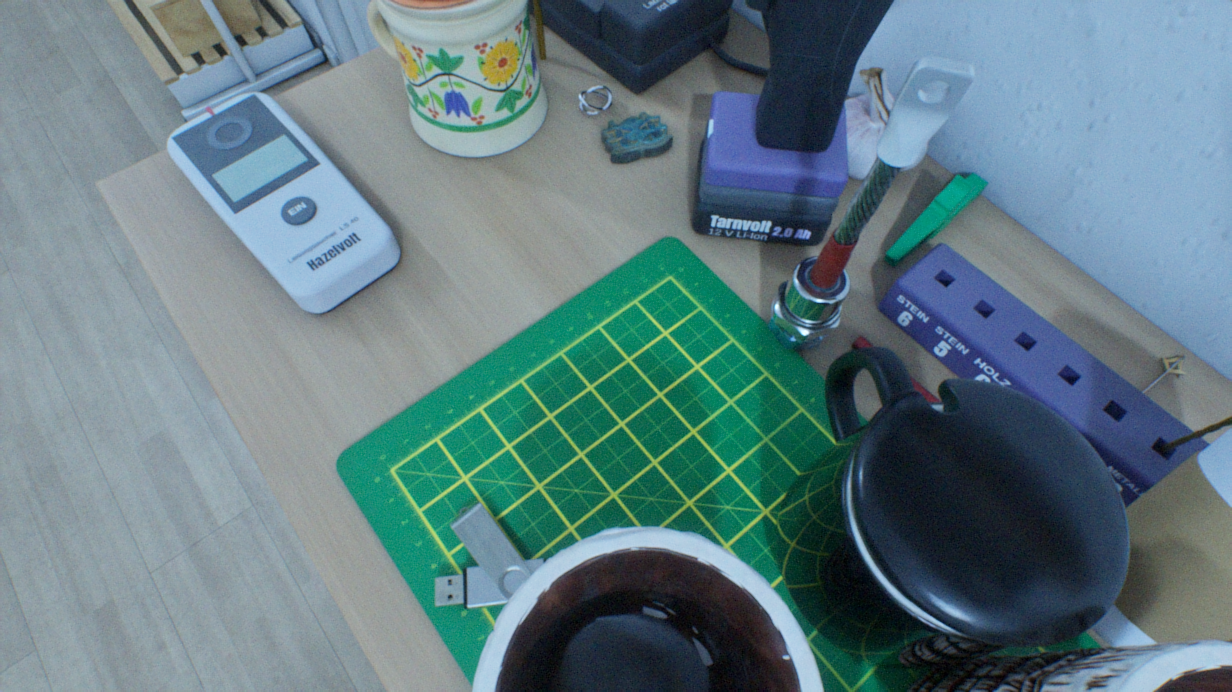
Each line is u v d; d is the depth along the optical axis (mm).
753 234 371
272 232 351
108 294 1386
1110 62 304
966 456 201
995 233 383
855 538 212
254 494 1196
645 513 305
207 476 1211
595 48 429
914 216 389
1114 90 309
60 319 1358
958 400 212
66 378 1298
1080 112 326
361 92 432
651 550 176
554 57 448
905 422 208
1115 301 363
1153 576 245
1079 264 373
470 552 286
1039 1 313
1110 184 334
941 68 189
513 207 390
